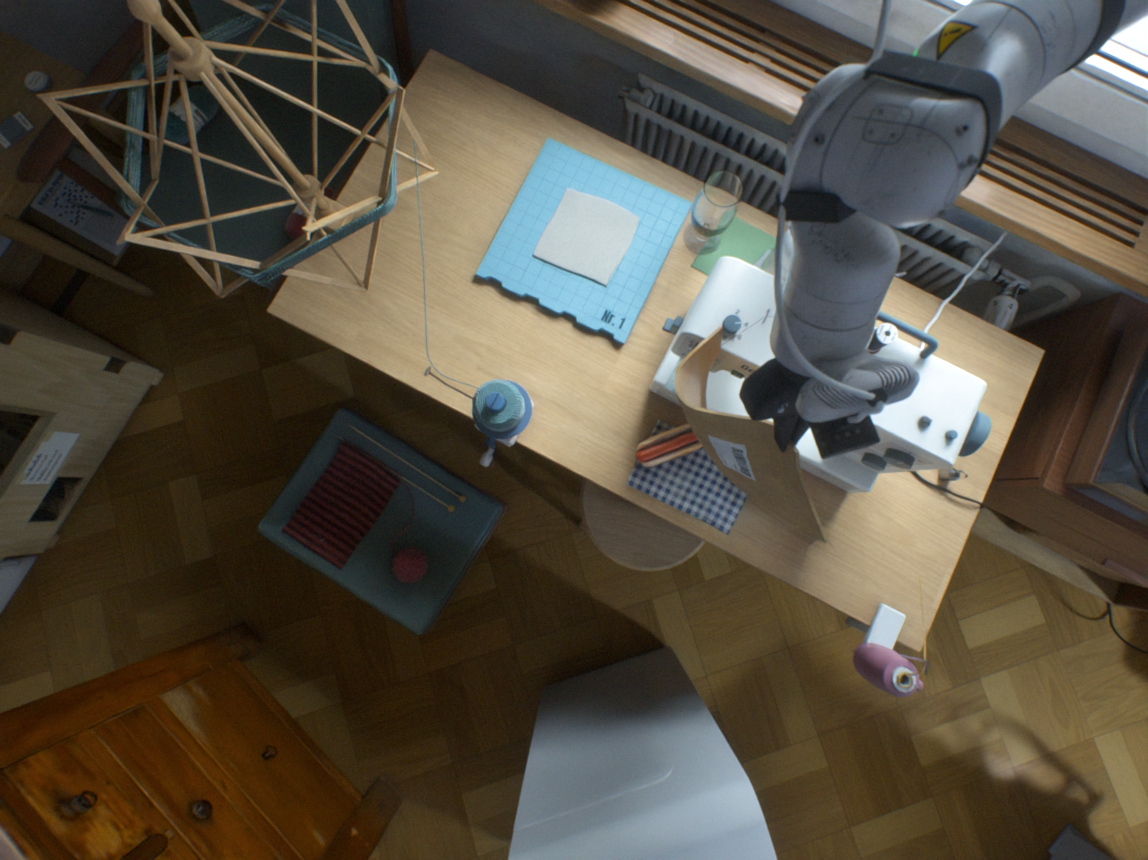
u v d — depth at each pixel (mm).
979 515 1692
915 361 786
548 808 967
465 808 1646
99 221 1684
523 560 1744
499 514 1446
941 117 305
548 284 1080
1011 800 1678
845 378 438
